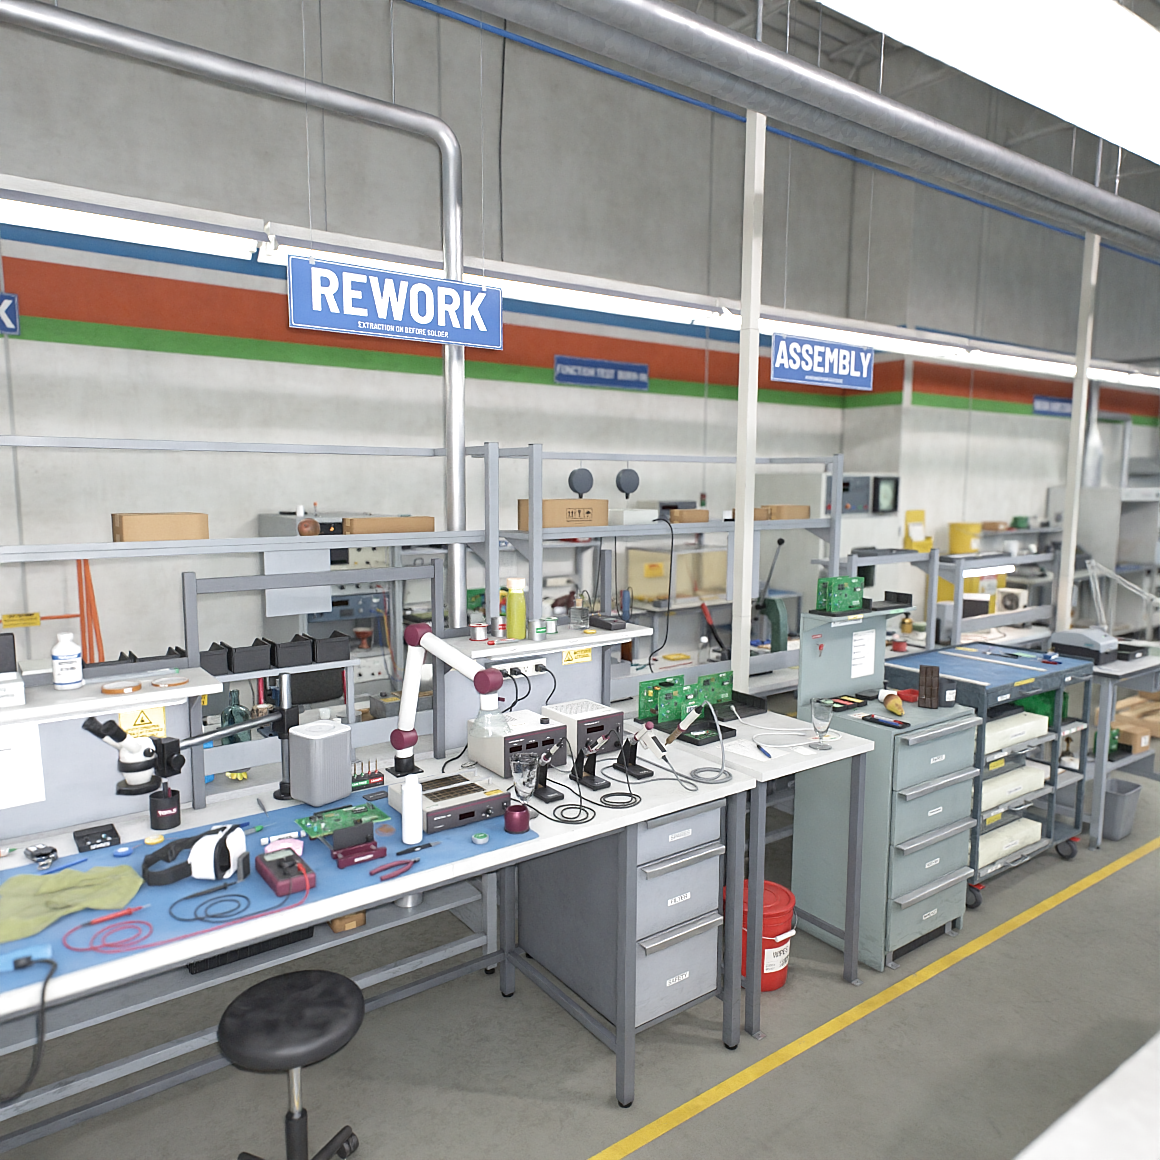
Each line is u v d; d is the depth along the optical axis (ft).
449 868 6.754
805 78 8.711
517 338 20.108
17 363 14.527
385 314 8.580
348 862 6.707
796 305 25.594
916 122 9.820
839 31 24.063
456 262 9.363
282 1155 7.718
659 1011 8.619
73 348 14.970
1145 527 31.621
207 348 16.211
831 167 25.895
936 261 25.880
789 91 8.774
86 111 14.767
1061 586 17.366
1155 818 15.545
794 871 11.603
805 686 11.356
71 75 14.600
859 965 10.746
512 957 9.872
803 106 9.382
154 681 7.159
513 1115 8.194
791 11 23.049
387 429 18.452
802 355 12.418
